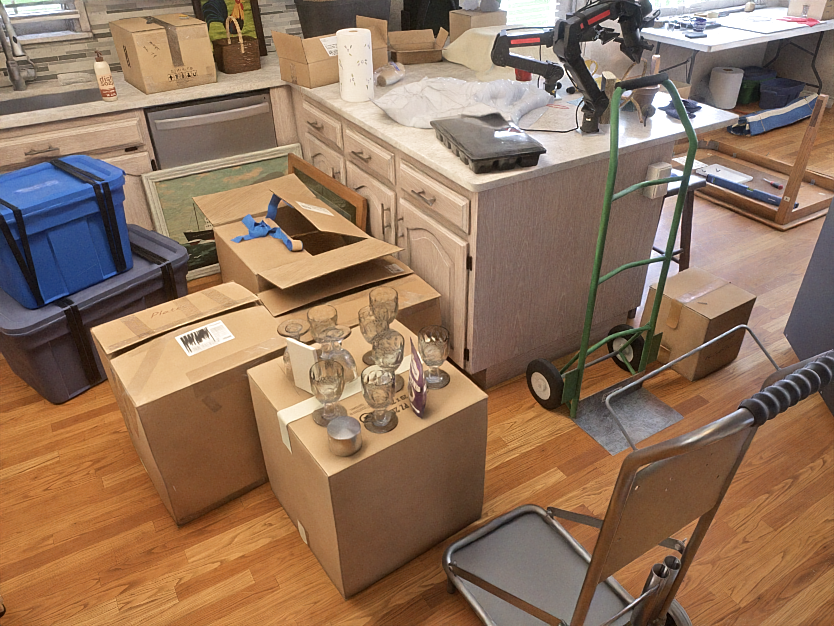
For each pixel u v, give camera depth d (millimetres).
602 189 2425
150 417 1846
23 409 2583
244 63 3351
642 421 2462
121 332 2066
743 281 3310
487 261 2294
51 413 2561
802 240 3669
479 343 2484
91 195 2391
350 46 2746
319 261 2451
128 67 3116
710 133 5213
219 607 1863
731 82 5609
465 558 1907
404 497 1802
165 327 2054
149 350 1976
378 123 2622
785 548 1996
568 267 2541
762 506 2130
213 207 2885
